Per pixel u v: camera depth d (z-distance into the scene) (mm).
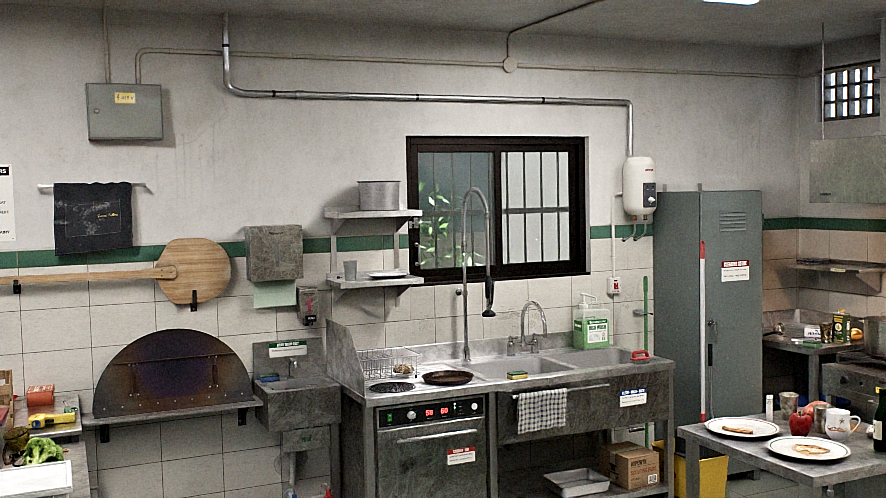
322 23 4674
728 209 5243
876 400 4799
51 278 4126
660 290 5546
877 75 4798
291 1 4166
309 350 4708
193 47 4414
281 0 4140
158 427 4425
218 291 4457
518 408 4437
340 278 4730
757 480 5462
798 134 6056
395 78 4854
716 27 5111
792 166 6048
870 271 5383
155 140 4361
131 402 4304
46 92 4154
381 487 4221
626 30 5145
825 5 4540
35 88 4134
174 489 4471
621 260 5506
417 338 4973
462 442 4384
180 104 4401
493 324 5164
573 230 5455
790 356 6114
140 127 4232
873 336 4981
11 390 3591
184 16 4389
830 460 3077
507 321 5200
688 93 5663
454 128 5011
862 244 5614
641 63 5506
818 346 5160
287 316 4665
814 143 5046
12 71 4092
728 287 5271
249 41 4524
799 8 4604
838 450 3157
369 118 4804
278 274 4506
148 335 4325
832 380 5066
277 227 4493
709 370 5057
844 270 5444
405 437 4259
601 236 5438
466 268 5138
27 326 4162
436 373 4628
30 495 2709
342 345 4462
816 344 5150
